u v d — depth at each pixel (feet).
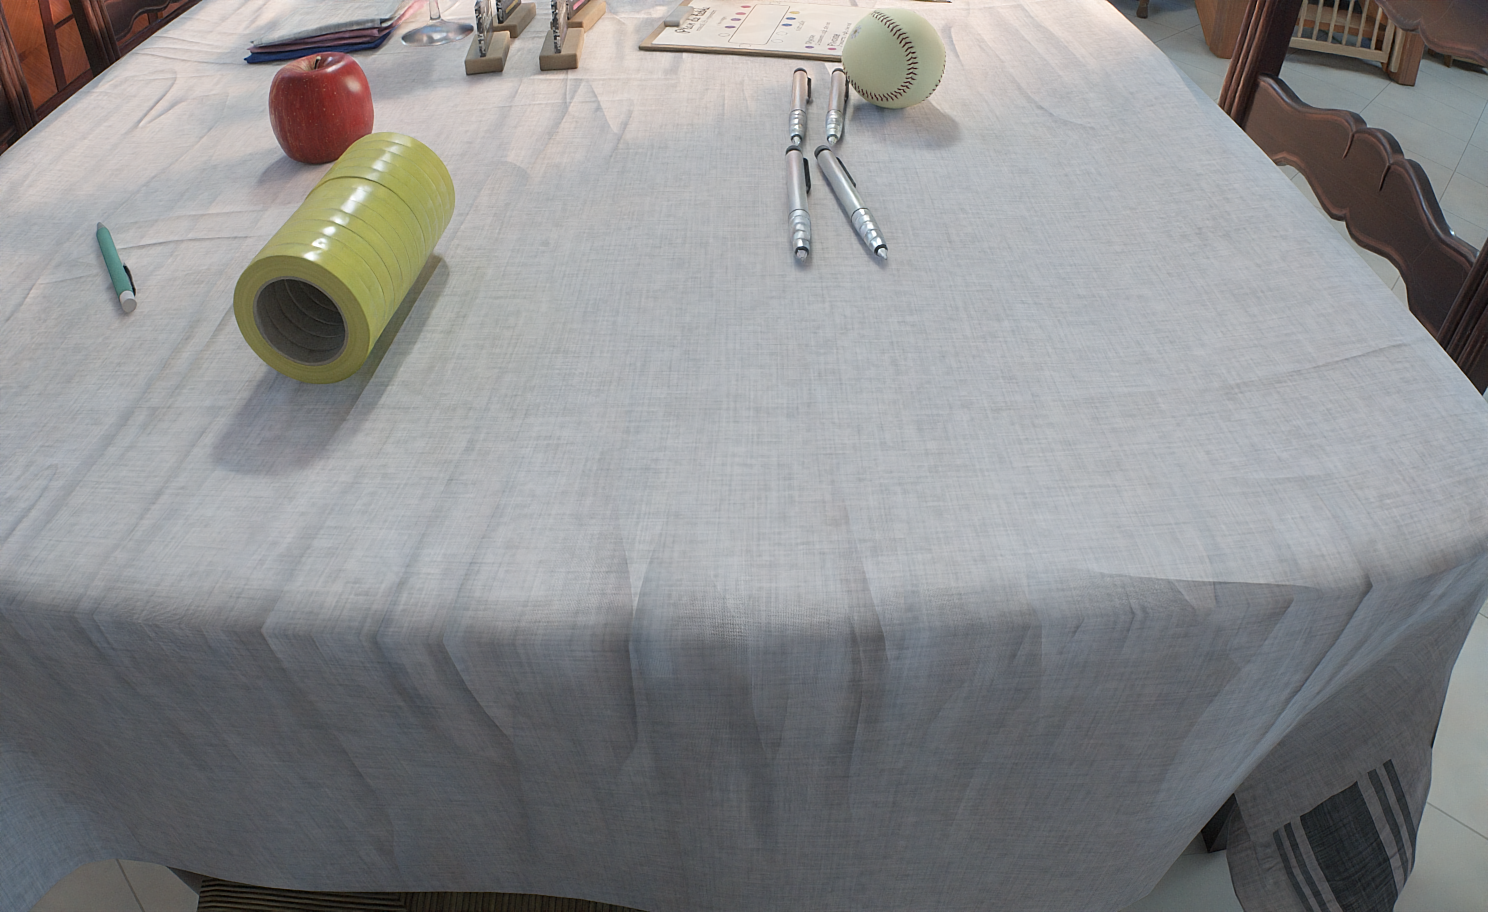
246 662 1.052
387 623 1.025
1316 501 1.186
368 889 1.567
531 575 1.100
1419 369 1.372
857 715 1.136
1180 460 1.300
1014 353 1.548
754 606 1.062
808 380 1.488
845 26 2.826
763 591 1.082
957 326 1.608
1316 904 1.514
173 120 2.407
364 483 1.263
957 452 1.337
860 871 1.449
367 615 1.033
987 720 1.162
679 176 2.039
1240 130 2.134
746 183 2.014
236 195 2.020
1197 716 1.169
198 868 1.531
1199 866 3.307
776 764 1.226
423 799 1.354
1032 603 1.061
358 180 1.518
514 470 1.296
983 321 1.621
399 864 1.511
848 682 1.078
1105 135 2.198
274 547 1.130
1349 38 12.290
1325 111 2.515
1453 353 1.937
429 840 1.458
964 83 2.503
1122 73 2.467
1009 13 2.965
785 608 1.060
